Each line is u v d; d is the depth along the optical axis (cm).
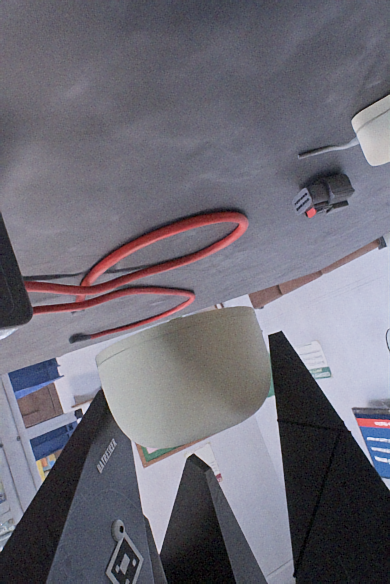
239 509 295.5
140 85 13.8
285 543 302.3
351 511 8.1
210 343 9.4
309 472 9.1
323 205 30.4
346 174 32.1
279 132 20.9
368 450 185.4
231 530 18.2
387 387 176.3
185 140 18.3
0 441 94.4
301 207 31.0
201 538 18.5
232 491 296.5
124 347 9.5
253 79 15.8
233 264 51.4
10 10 9.7
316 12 13.5
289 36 14.1
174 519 19.4
